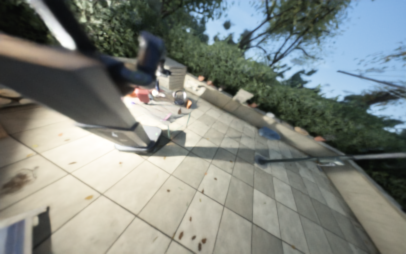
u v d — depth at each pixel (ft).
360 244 3.820
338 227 4.023
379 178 5.792
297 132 6.992
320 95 6.296
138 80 1.168
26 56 0.536
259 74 6.116
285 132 7.564
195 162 3.844
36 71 0.617
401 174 5.314
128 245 1.962
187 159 3.814
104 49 4.973
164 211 2.511
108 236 1.957
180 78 7.382
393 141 5.895
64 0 0.639
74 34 0.761
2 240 1.412
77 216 1.996
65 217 1.940
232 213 3.024
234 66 6.753
